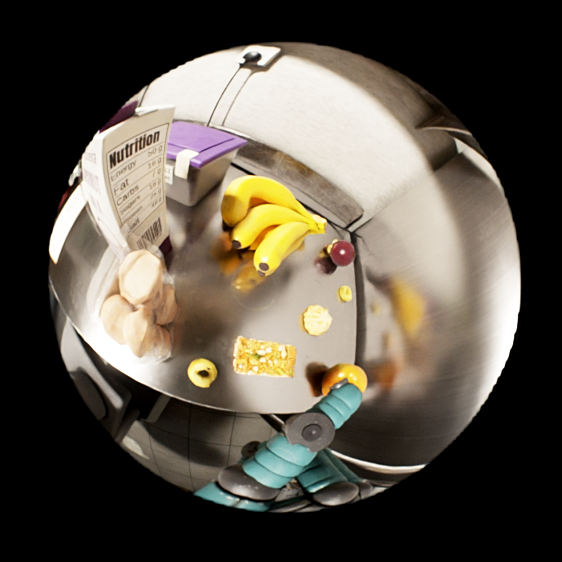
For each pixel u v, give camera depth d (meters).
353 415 0.217
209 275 0.204
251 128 0.276
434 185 0.210
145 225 0.097
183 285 0.179
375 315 0.306
